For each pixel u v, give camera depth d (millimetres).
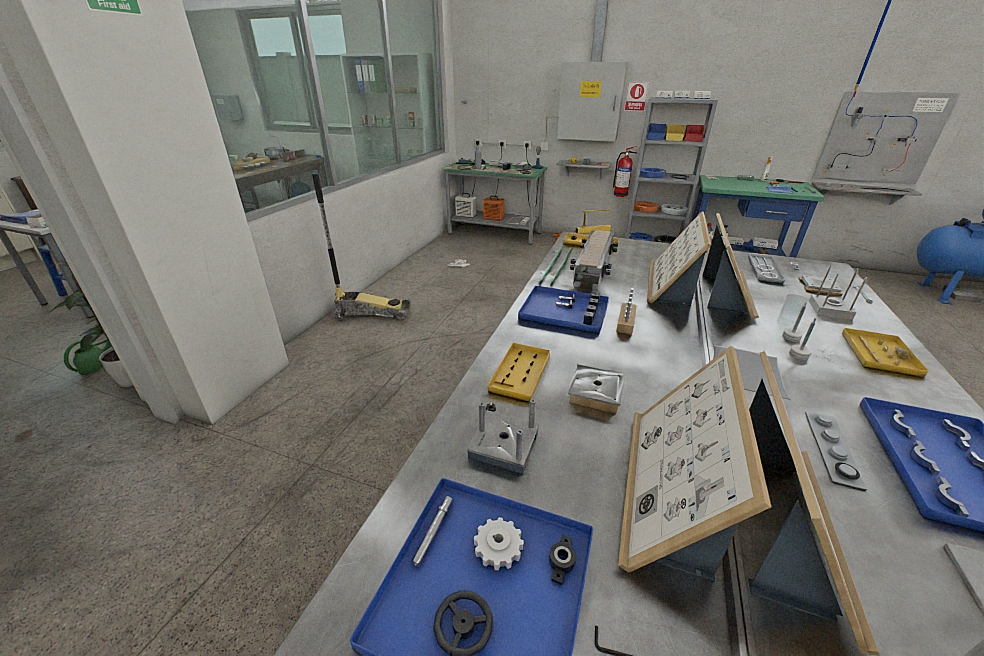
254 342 2549
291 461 2151
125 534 1813
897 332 1612
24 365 2866
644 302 1827
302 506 1928
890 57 3458
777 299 1848
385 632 751
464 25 4454
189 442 2264
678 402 1058
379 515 952
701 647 732
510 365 1433
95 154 1667
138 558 1723
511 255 4559
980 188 3638
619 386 1274
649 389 1327
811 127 3845
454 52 4614
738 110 3975
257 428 2351
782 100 3827
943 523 931
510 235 5118
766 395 978
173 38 1853
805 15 3518
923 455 1092
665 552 771
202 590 1616
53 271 3653
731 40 3757
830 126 3795
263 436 2300
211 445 2245
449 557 866
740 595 772
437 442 1140
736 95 3927
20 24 1458
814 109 3779
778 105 3854
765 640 741
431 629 754
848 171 3884
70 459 2166
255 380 2607
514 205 5196
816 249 4283
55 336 3181
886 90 3558
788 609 783
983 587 804
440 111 4727
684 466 873
